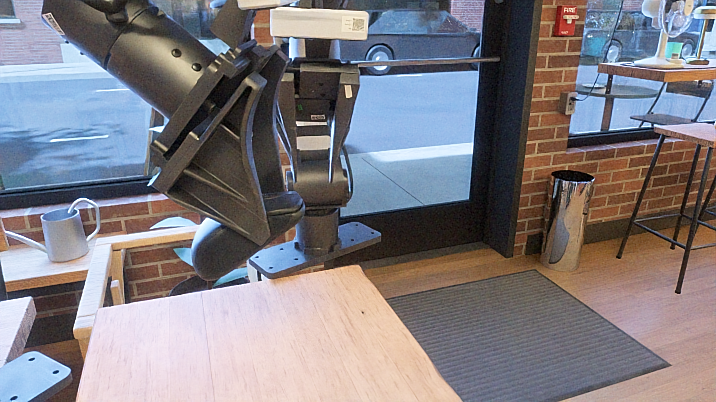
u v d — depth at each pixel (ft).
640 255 8.792
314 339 1.780
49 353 6.289
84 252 5.697
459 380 5.801
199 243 1.184
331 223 2.312
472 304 7.312
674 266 8.402
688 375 5.866
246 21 1.065
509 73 7.996
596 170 8.750
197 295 2.059
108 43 1.034
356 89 1.658
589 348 6.333
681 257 8.710
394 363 1.657
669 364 6.038
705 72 7.157
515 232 8.585
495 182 8.734
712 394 5.565
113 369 1.628
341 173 2.169
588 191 7.783
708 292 7.611
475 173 8.719
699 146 8.101
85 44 1.047
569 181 8.343
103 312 1.941
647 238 9.451
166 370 1.625
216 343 1.759
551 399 5.500
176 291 6.087
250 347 1.738
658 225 9.743
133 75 1.064
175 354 1.702
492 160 8.671
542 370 5.948
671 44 7.803
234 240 1.187
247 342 1.765
